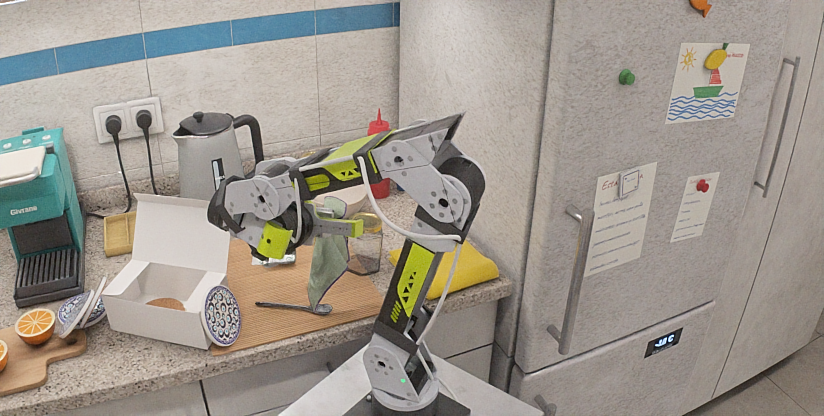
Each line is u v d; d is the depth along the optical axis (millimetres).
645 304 1338
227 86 1452
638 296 1313
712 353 1796
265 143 1554
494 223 1278
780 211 1619
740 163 1270
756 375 2200
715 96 1142
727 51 1104
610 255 1209
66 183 1175
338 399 950
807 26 1333
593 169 1086
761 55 1153
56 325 1071
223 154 1300
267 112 1521
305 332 1079
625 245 1215
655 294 1338
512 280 1249
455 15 1266
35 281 1103
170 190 1488
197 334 1020
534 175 1123
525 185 1144
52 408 922
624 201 1157
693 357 1550
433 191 676
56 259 1169
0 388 909
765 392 2120
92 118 1348
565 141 1031
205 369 1011
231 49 1417
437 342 1259
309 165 725
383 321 792
